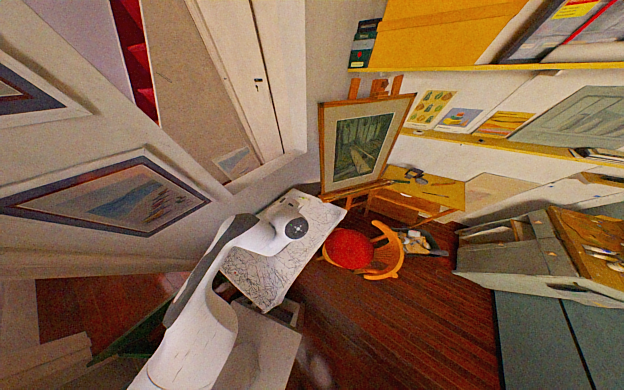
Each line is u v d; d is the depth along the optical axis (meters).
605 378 0.615
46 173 0.296
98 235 0.415
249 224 0.287
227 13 0.694
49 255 0.360
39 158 0.286
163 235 0.597
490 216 1.418
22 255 0.326
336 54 0.757
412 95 0.687
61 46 0.243
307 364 0.919
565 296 0.744
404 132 1.052
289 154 1.119
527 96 0.763
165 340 0.186
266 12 0.630
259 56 0.780
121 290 0.858
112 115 0.324
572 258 0.732
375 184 1.155
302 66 0.657
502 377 0.842
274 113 1.068
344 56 0.815
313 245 0.818
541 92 0.732
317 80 0.761
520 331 0.898
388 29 0.658
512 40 0.664
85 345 0.674
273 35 0.686
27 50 0.226
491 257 1.064
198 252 0.835
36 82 0.237
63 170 0.303
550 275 0.752
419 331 1.014
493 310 1.073
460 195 1.126
